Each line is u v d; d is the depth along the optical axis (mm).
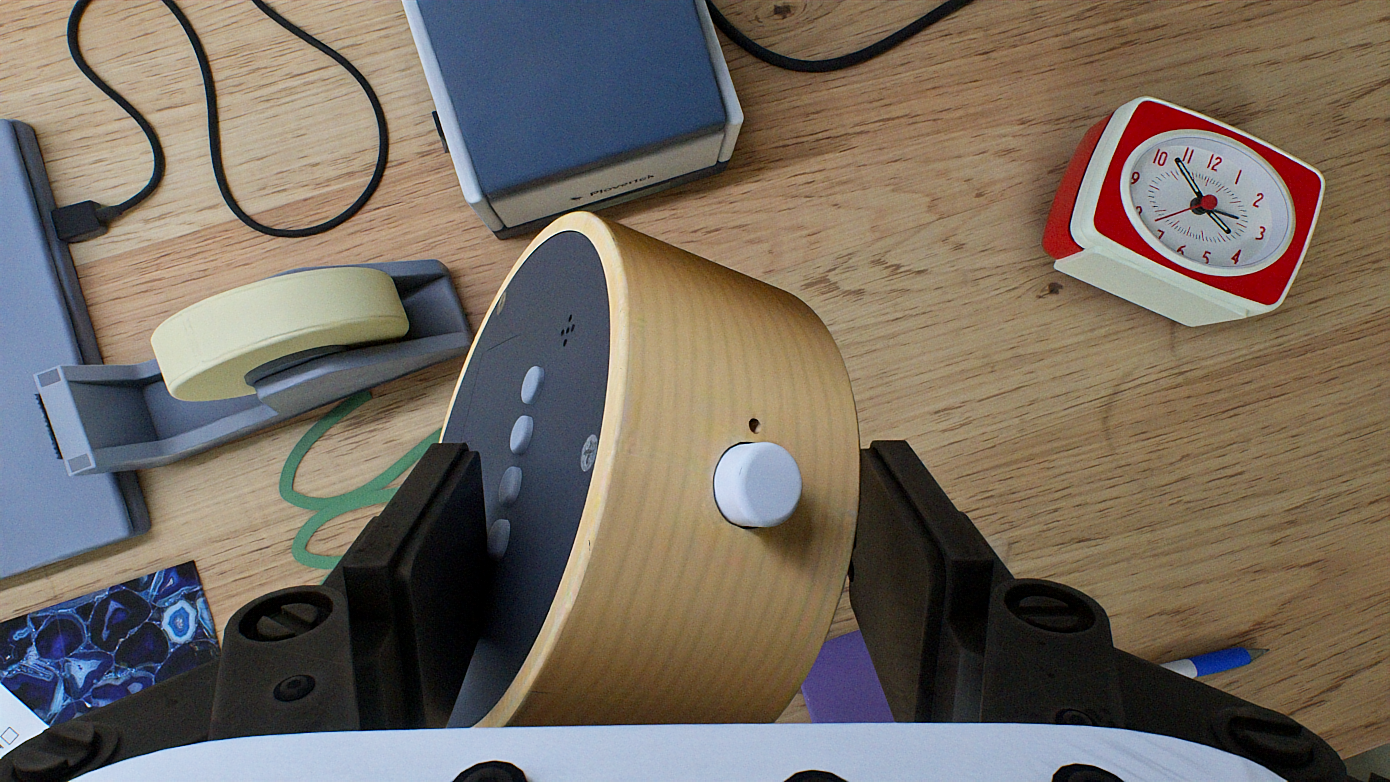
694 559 111
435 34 314
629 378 110
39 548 368
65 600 387
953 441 415
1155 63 434
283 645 82
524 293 162
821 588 122
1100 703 74
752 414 120
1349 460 426
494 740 60
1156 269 368
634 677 113
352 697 74
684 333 119
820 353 137
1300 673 418
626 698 115
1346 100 438
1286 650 418
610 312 119
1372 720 418
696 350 119
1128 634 414
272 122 406
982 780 56
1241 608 418
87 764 73
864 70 425
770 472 112
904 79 425
